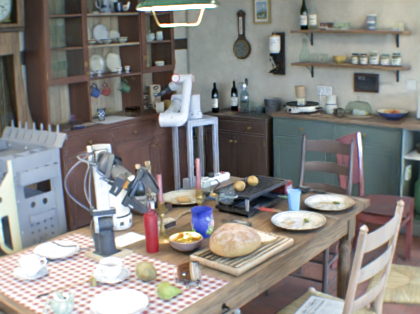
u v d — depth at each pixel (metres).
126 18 5.180
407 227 3.824
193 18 5.998
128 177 1.878
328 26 4.886
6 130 3.402
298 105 4.985
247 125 5.314
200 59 6.048
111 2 5.139
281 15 5.322
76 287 1.954
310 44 5.193
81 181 4.547
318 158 4.909
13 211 2.798
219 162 5.619
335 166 3.502
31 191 3.262
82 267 2.129
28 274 2.020
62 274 2.063
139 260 2.192
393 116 4.487
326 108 4.977
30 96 4.537
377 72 4.832
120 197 2.516
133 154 4.990
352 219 2.835
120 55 5.322
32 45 4.394
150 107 5.566
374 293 2.112
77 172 4.503
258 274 2.071
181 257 2.217
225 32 5.772
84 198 4.591
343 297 2.928
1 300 1.842
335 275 3.374
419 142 4.523
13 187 2.785
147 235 2.248
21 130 3.308
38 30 4.306
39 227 2.954
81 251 2.290
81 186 4.552
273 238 2.271
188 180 5.097
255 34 5.550
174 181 5.469
